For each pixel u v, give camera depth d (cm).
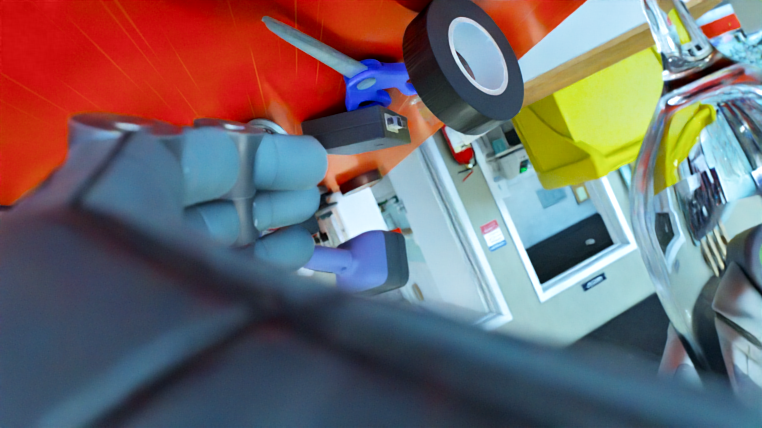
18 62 12.1
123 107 17.3
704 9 139.1
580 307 307.1
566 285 305.4
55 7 10.8
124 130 6.0
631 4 126.6
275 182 9.3
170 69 16.0
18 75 12.7
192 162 7.0
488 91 19.4
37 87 13.6
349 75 22.6
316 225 41.0
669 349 48.2
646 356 248.0
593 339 294.4
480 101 18.7
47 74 13.2
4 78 12.5
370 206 93.8
